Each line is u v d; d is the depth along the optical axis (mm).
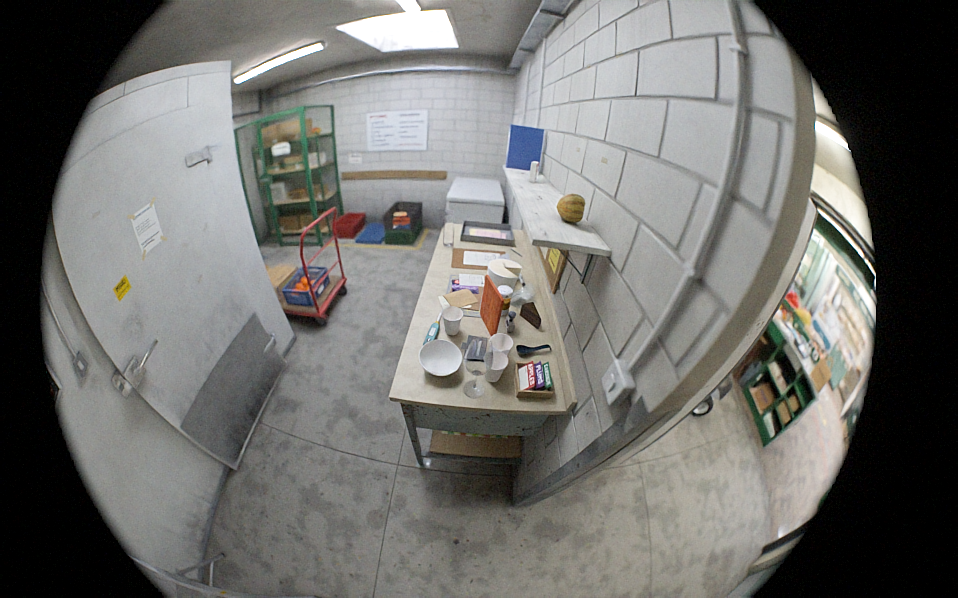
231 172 1060
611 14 346
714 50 113
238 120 2217
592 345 694
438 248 1557
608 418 531
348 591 650
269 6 462
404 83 2599
